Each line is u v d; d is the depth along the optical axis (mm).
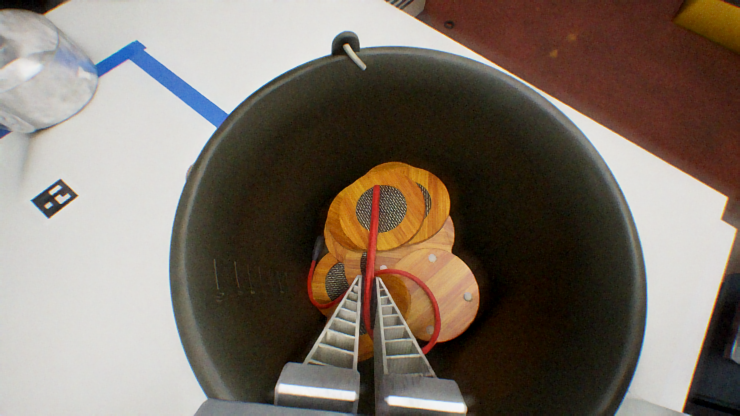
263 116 212
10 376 334
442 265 291
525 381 173
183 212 172
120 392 333
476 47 1583
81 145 451
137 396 332
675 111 1469
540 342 191
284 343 202
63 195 419
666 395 357
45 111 437
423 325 279
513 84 222
